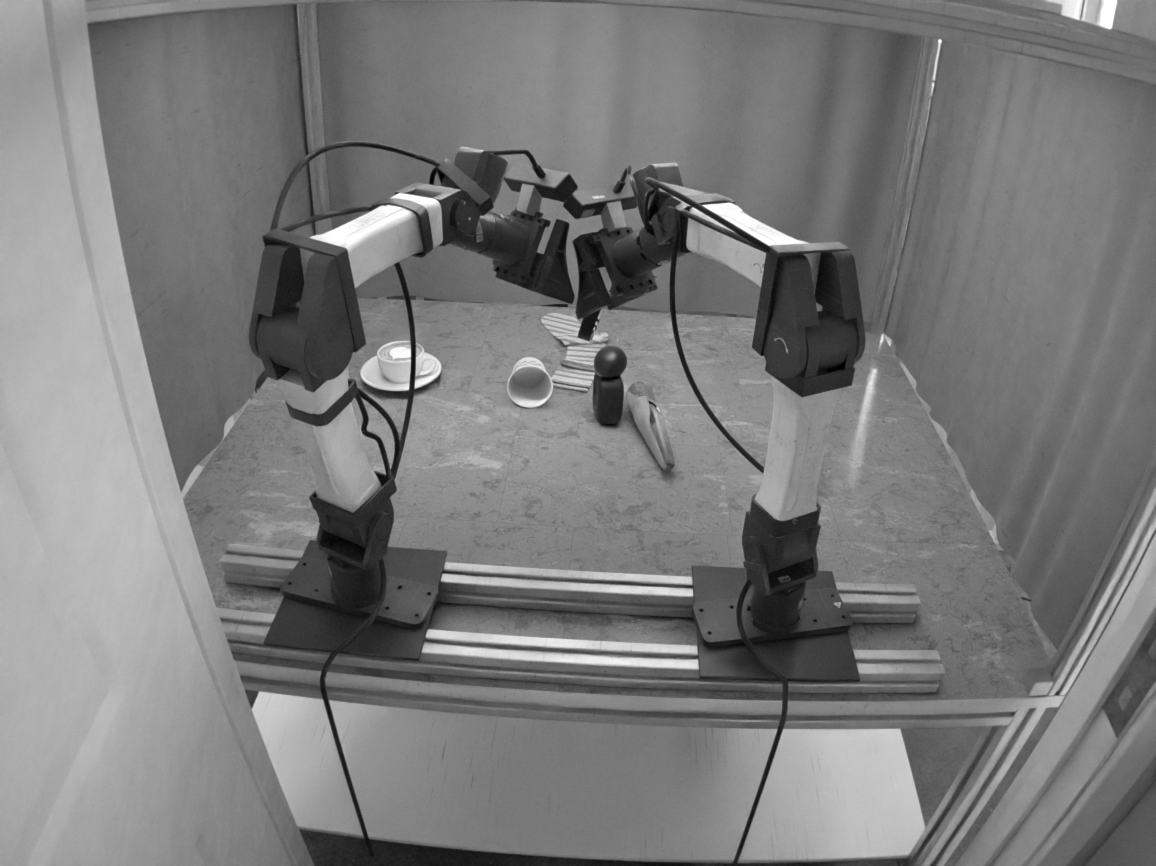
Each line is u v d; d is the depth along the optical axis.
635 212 1.803
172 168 1.145
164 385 1.199
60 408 0.478
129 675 0.565
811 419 0.870
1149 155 0.868
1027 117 1.194
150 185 1.101
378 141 1.720
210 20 1.195
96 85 0.922
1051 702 0.991
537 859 1.534
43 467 0.460
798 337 0.810
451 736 1.508
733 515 1.293
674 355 1.734
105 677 0.539
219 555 1.151
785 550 0.960
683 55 1.604
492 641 0.998
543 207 1.787
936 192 1.589
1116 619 0.794
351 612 1.011
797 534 0.969
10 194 0.406
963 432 1.440
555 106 1.670
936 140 1.588
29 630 0.442
